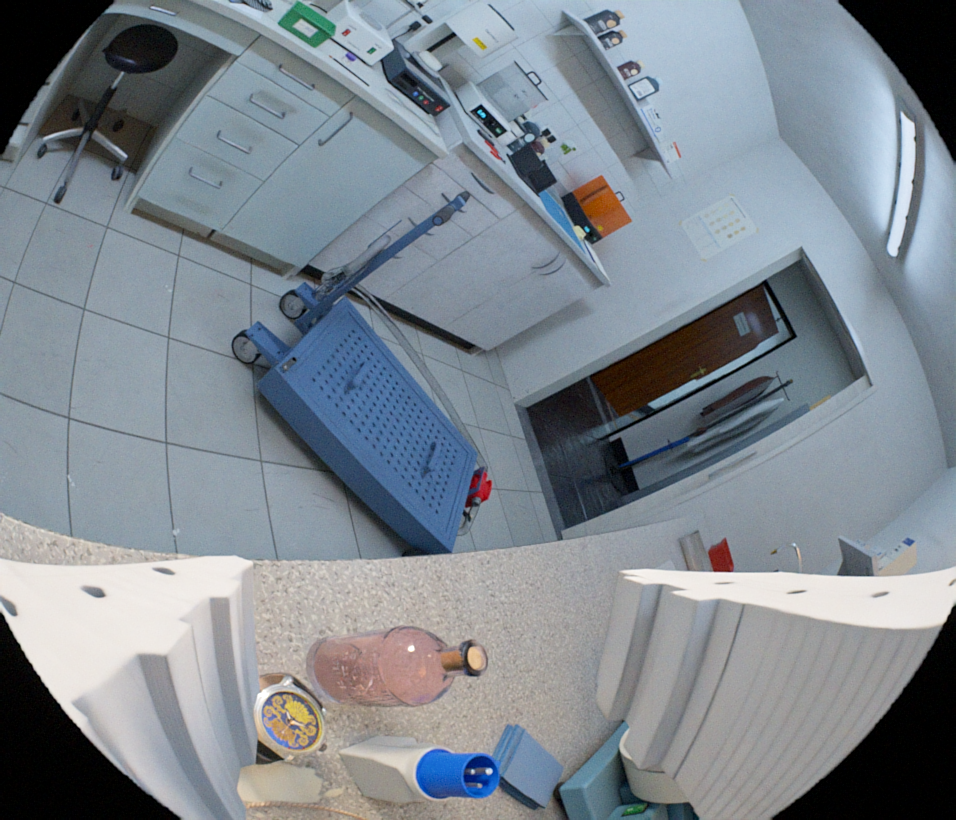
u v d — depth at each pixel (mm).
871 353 1859
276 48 910
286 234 1565
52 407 772
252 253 1659
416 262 1980
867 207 1605
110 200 1115
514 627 444
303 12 931
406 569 370
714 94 1999
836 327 3302
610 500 3767
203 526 1074
